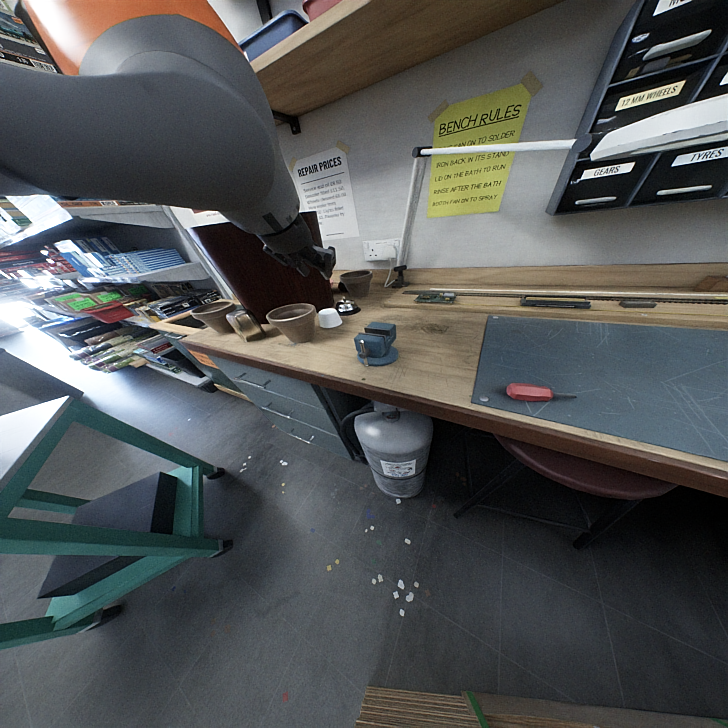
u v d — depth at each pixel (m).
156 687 0.564
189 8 0.131
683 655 0.512
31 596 0.749
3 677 0.609
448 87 0.488
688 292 0.488
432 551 0.719
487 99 0.477
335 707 0.511
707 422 0.250
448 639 0.571
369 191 0.701
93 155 0.142
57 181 0.157
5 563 0.842
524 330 0.463
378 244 0.785
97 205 0.961
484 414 0.299
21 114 0.123
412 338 0.497
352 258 0.902
